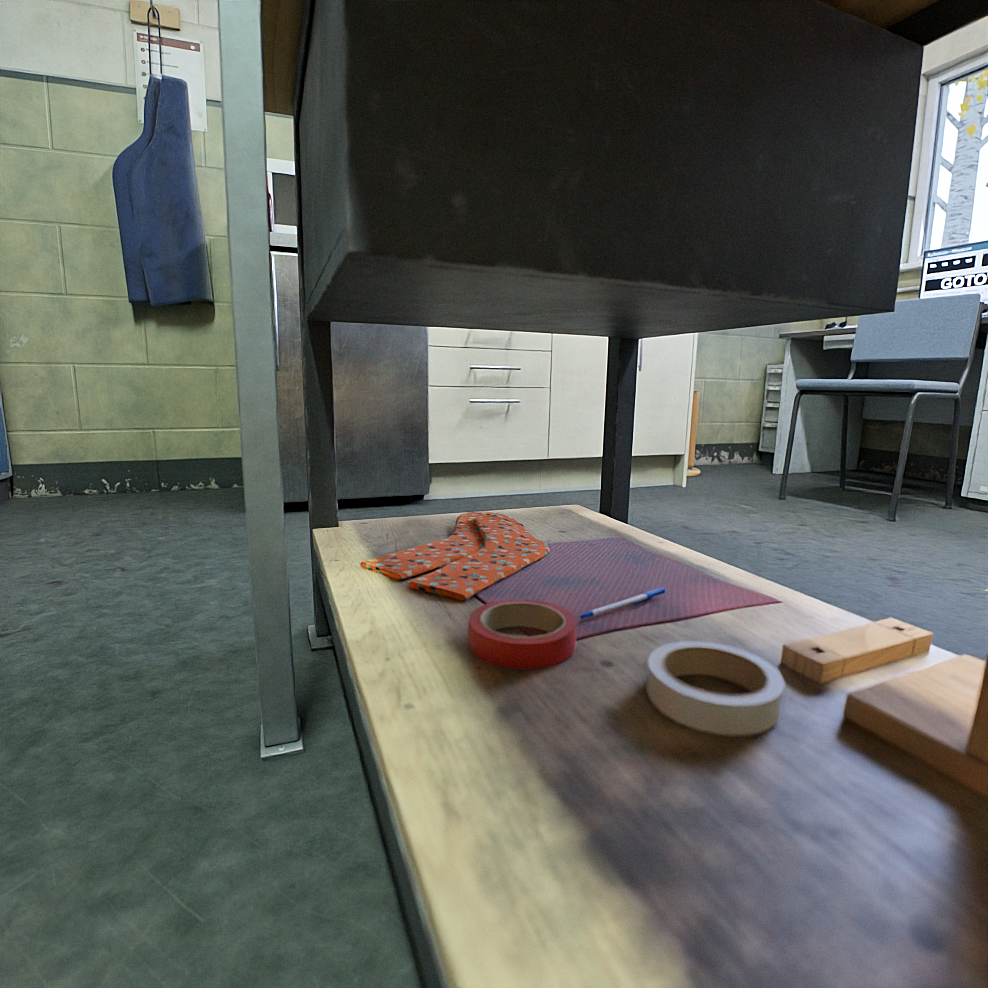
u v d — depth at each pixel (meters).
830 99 0.551
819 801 0.327
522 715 0.413
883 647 0.490
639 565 0.767
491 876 0.274
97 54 1.911
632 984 0.223
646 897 0.263
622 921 0.251
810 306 0.621
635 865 0.282
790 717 0.413
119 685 0.806
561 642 0.487
